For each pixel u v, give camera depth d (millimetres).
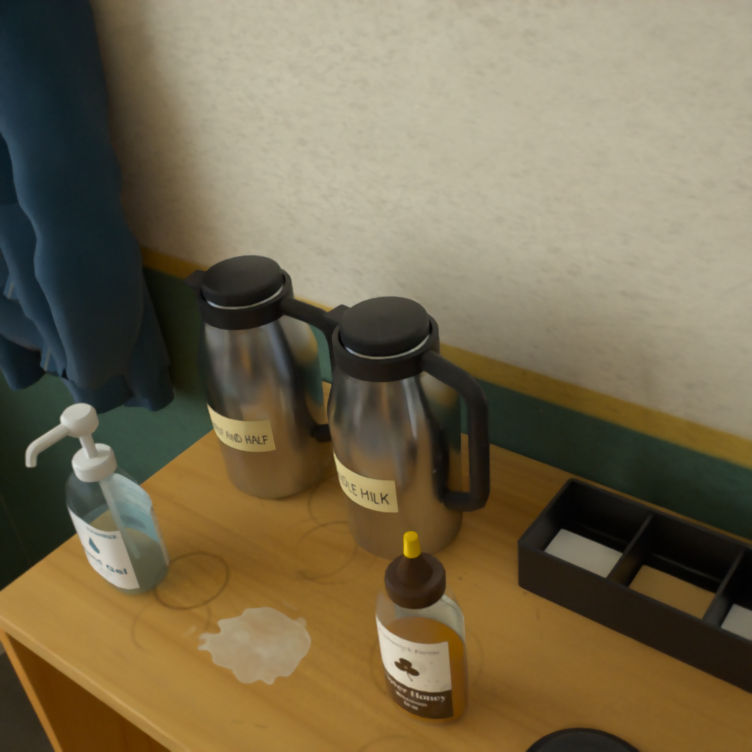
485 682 687
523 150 719
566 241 738
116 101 993
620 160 674
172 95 933
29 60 880
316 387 836
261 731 672
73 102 910
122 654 740
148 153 1006
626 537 777
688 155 641
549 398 836
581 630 717
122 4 909
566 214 725
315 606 761
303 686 699
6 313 1179
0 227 1011
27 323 1189
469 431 694
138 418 1341
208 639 743
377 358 691
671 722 647
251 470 851
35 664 839
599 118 667
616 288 733
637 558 742
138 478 1446
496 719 662
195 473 912
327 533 828
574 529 798
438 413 719
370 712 676
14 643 812
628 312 738
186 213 1020
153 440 1349
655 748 633
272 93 849
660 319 723
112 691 712
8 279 1100
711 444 755
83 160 928
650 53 621
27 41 872
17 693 1897
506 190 748
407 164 796
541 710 664
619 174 680
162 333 1181
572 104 674
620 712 657
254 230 965
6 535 1917
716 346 705
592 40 640
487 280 809
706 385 729
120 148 1032
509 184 743
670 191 663
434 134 762
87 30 917
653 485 815
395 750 649
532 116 699
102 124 948
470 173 761
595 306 754
